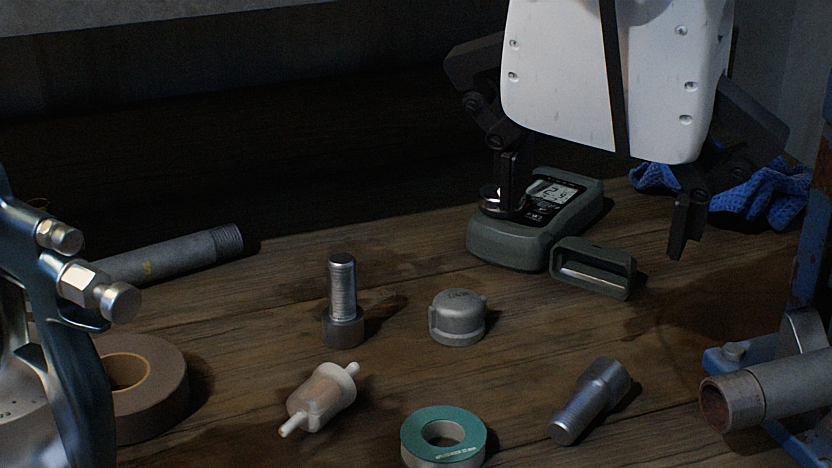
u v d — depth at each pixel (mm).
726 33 490
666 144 511
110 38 951
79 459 466
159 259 848
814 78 1223
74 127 912
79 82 943
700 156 545
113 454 467
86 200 945
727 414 630
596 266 872
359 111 1001
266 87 965
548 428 697
